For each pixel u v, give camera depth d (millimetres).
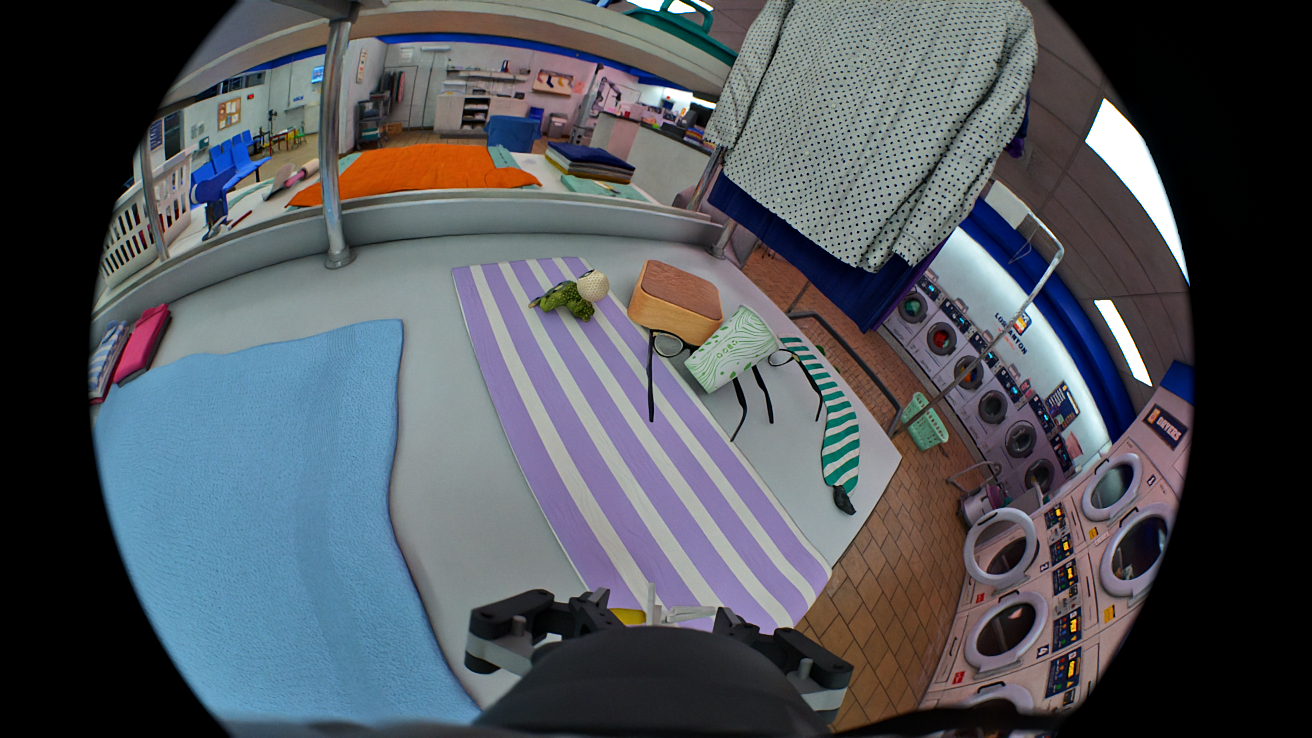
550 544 235
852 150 302
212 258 156
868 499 393
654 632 54
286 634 71
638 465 315
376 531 175
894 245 300
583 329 425
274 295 251
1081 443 1555
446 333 341
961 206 211
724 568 264
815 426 464
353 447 208
